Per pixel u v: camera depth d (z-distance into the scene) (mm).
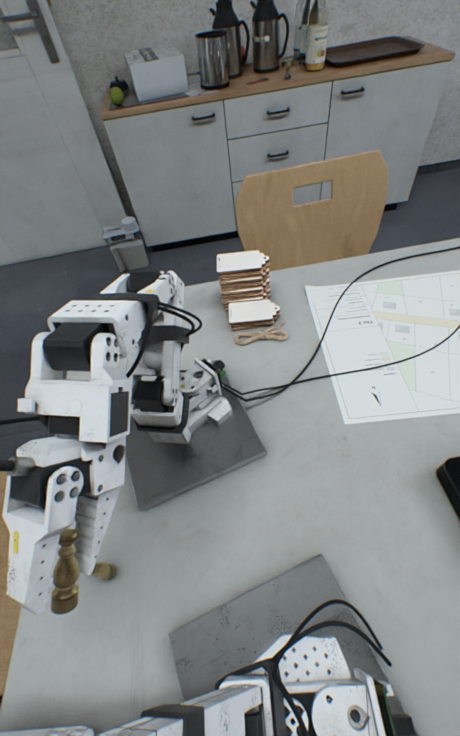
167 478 430
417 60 1480
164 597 365
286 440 461
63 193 1901
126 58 1498
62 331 222
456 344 529
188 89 1517
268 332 577
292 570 355
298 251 918
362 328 569
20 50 1434
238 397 476
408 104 1611
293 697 252
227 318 618
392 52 1495
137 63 1410
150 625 351
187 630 334
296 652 304
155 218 1870
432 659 314
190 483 423
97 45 1613
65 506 198
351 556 370
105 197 1957
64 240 2112
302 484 423
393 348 537
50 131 1670
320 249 925
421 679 306
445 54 1478
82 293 1918
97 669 334
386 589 349
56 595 216
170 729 141
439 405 469
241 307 599
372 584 353
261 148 1669
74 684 329
